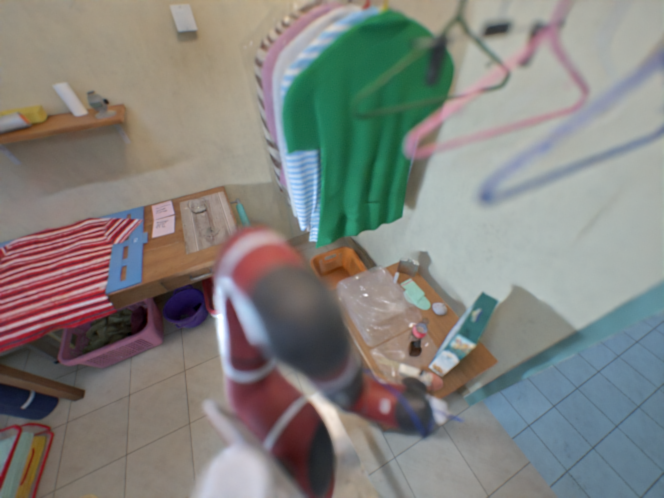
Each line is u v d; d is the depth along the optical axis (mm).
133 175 1277
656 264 530
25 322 910
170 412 1356
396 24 586
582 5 497
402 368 732
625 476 1150
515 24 604
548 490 1125
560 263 698
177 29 1002
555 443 1235
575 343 730
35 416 1304
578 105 479
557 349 786
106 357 1457
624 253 570
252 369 488
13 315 933
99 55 959
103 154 1167
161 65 1052
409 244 1340
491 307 788
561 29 536
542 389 1393
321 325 247
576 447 1223
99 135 1115
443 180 975
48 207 1211
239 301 302
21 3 813
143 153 1232
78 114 991
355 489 717
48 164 1106
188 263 1105
